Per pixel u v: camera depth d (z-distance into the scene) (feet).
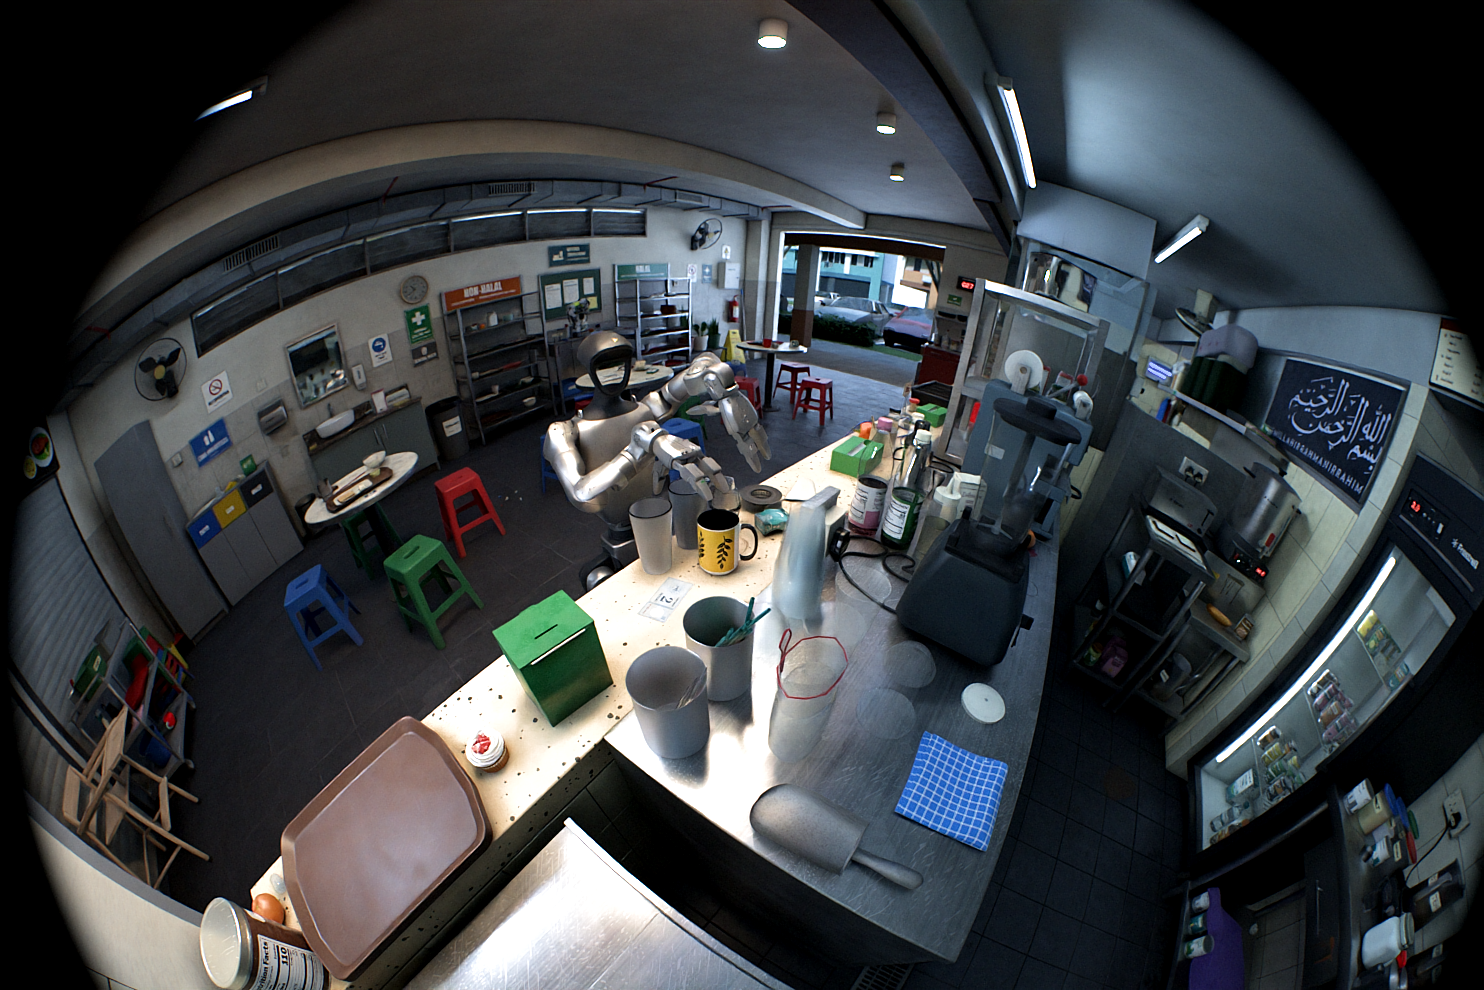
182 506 3.749
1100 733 5.332
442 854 1.389
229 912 0.473
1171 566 5.024
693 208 13.122
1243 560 3.450
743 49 2.301
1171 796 4.429
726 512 2.875
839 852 1.606
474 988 1.178
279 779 3.495
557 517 8.586
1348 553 1.698
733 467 10.603
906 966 3.278
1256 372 3.775
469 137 3.017
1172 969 2.320
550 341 12.198
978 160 2.552
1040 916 3.519
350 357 7.086
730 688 2.087
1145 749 5.078
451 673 5.441
